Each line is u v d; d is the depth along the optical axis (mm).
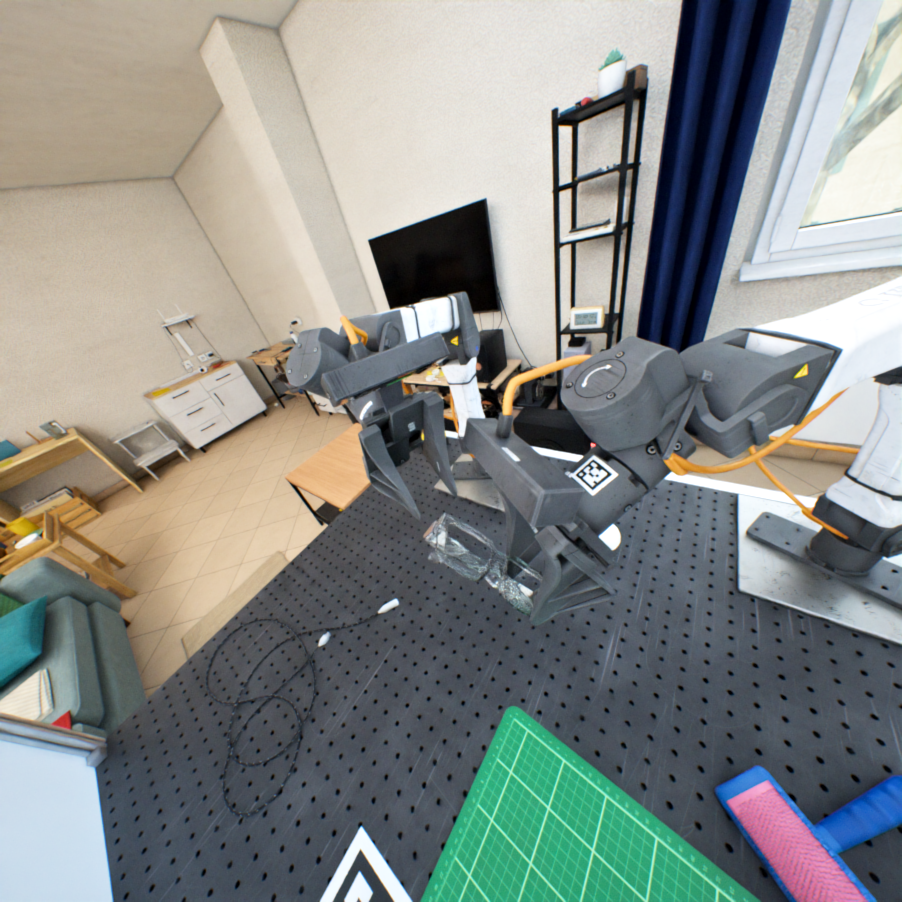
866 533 390
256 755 475
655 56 1076
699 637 453
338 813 403
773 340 226
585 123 1269
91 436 3063
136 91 1858
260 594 721
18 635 1168
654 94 1126
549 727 417
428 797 394
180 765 490
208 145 2598
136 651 1609
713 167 943
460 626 551
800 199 1074
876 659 391
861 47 867
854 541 423
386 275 2190
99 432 3101
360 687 514
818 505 431
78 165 2437
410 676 508
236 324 3854
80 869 392
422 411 344
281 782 442
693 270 1111
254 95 1706
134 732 547
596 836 337
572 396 221
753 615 462
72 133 2048
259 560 1914
